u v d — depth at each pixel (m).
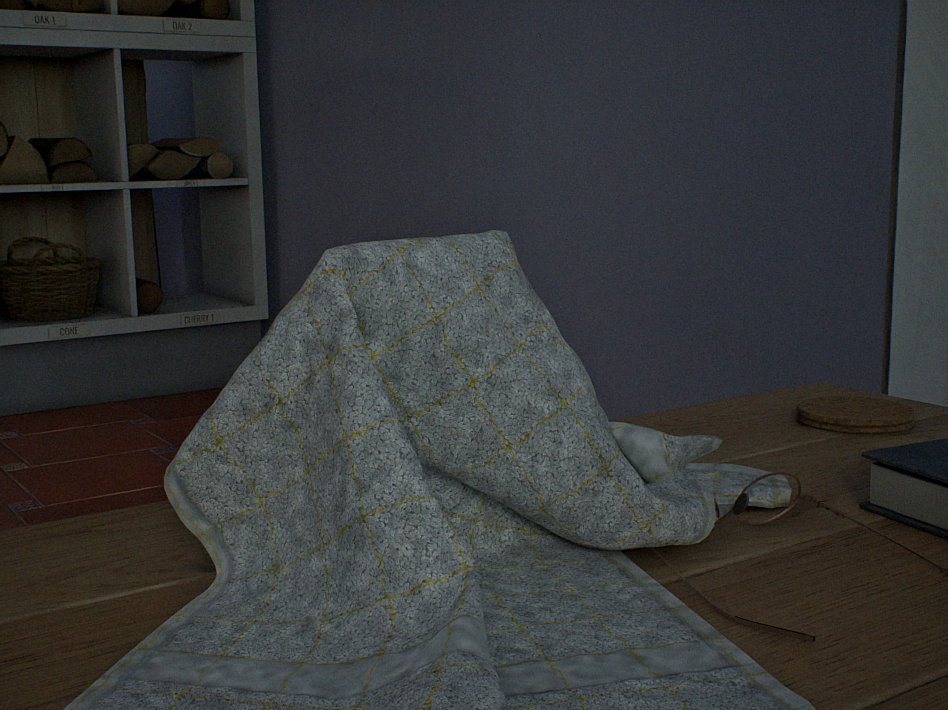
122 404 3.238
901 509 0.740
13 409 3.126
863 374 1.785
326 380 0.593
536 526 0.698
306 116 3.216
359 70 2.949
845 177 1.773
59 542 0.725
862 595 0.622
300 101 3.236
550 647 0.553
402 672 0.506
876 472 0.757
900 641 0.565
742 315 1.975
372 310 0.614
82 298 3.218
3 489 2.448
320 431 0.598
